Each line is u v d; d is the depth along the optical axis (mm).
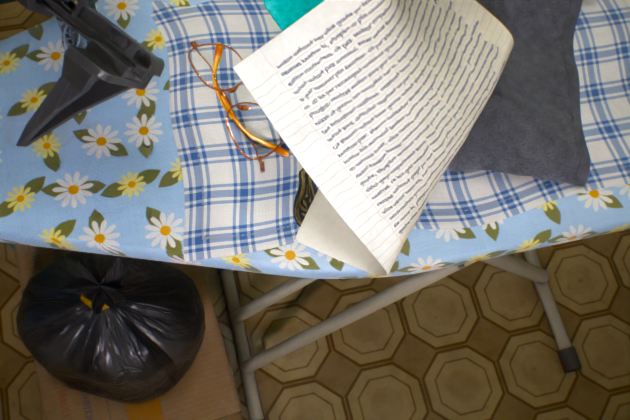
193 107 659
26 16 1740
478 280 1552
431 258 618
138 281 1020
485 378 1474
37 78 663
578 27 717
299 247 615
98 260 1041
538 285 1531
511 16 694
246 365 1408
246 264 612
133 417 1116
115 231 611
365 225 578
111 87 496
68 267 1040
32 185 623
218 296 1507
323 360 1469
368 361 1473
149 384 1043
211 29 692
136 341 999
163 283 1036
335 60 536
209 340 1168
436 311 1521
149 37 686
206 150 644
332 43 531
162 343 1009
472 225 631
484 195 642
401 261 616
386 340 1492
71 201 619
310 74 542
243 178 636
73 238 607
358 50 532
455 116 588
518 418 1447
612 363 1500
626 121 680
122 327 992
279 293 1369
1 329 1456
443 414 1442
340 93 545
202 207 621
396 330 1501
